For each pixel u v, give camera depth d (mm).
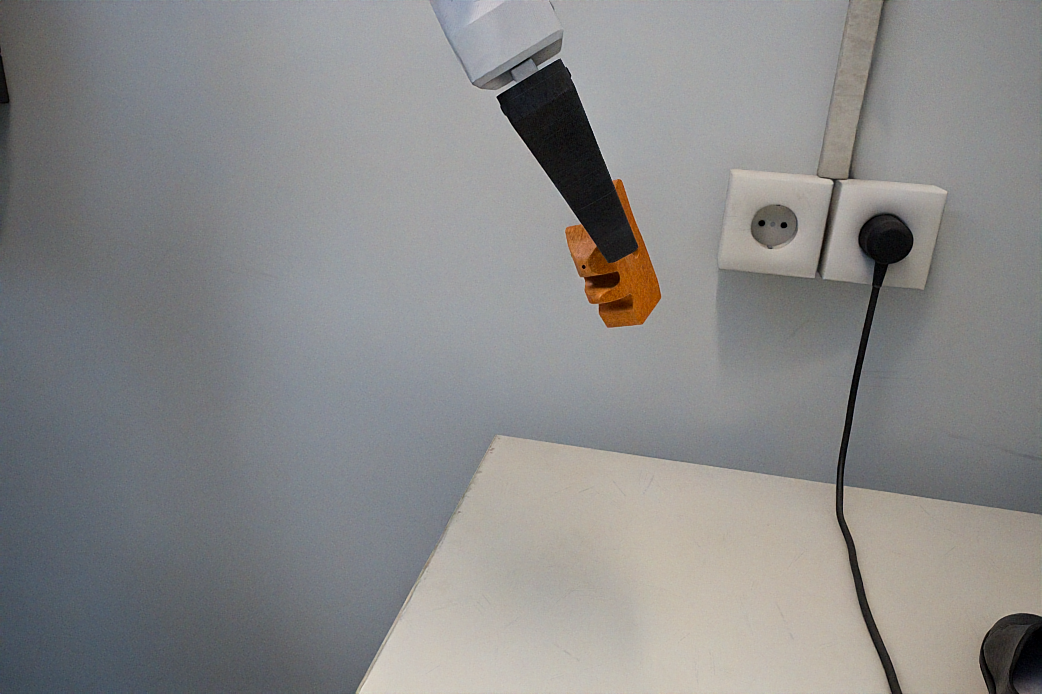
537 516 624
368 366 831
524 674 462
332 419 864
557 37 289
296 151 763
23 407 952
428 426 841
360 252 787
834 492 687
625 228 337
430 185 747
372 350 823
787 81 651
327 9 709
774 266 664
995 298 676
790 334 725
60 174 828
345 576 939
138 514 974
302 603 969
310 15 714
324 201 775
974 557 604
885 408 730
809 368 732
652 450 796
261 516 934
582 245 351
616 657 480
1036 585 574
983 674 480
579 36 673
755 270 669
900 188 624
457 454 846
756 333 731
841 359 723
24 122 815
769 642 500
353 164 756
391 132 737
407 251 776
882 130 649
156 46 756
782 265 663
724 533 616
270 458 901
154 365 889
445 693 445
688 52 659
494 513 624
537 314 770
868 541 617
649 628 506
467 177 737
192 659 1045
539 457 717
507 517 620
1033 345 683
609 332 761
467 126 720
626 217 336
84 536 1007
